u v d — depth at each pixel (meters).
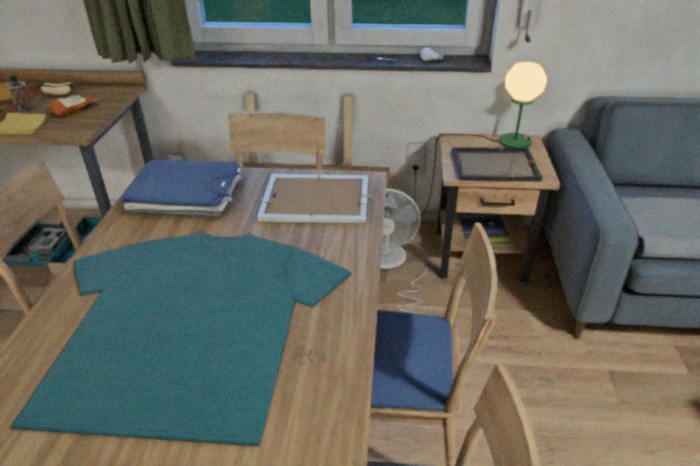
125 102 2.570
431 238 2.982
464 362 1.427
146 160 2.924
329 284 1.536
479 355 2.319
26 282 2.727
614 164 2.490
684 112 2.379
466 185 2.374
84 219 2.960
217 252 1.657
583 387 2.181
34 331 1.411
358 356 1.332
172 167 1.975
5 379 1.288
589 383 2.197
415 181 2.865
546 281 2.691
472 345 1.389
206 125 2.890
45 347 1.366
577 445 1.978
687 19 2.408
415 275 2.737
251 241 1.701
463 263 1.713
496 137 2.687
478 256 1.613
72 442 1.153
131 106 2.709
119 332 1.398
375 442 1.996
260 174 2.040
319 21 2.668
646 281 2.087
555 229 2.545
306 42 2.731
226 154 2.978
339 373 1.291
